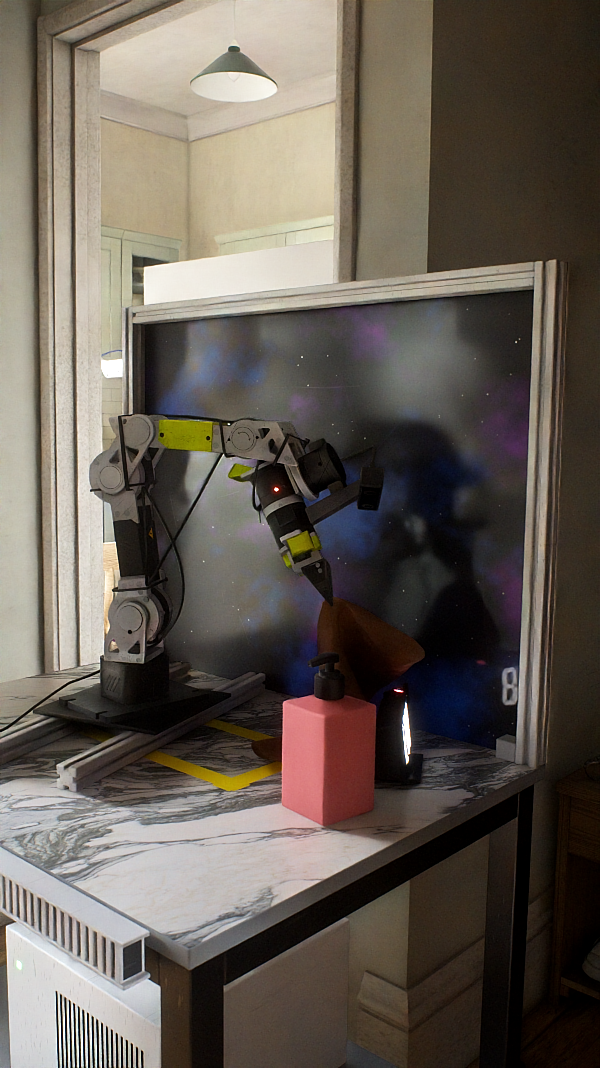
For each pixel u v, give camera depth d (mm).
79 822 1063
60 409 2210
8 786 1164
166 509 1746
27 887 919
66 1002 1266
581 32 1792
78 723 1377
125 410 1757
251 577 1612
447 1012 1691
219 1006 858
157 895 901
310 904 926
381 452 1411
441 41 1473
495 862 1272
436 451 1347
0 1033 1473
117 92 5428
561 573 1911
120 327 5376
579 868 1959
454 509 1335
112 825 1057
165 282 3016
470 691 1339
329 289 1416
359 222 1577
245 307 1533
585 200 1855
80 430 2241
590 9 1811
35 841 1013
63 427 2221
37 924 913
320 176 5334
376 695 1452
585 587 1996
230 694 1450
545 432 1201
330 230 4893
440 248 1517
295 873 950
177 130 5938
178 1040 846
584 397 1920
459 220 1549
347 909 988
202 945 821
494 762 1270
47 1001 1298
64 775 1152
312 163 5366
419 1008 1630
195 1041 839
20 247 2151
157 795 1144
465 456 1316
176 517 1729
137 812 1093
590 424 1949
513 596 1283
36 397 2216
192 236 6073
